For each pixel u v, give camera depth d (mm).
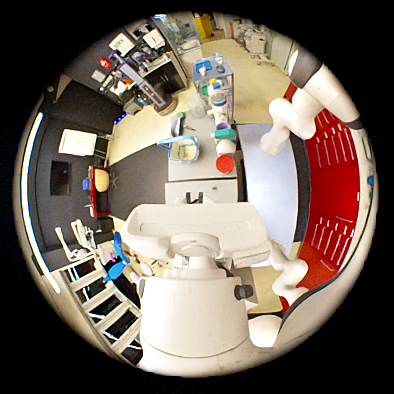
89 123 1545
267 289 1042
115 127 2585
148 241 76
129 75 555
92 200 2005
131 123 2147
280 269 327
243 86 1023
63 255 779
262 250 81
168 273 57
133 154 2057
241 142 601
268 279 1061
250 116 1092
